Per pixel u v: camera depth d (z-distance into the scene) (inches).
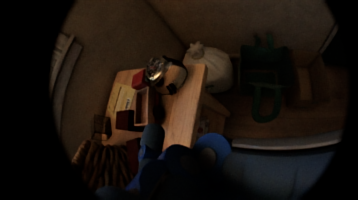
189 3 21.42
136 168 5.82
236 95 35.83
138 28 20.56
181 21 27.71
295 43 23.16
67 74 7.65
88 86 11.79
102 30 12.78
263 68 34.17
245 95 34.55
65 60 7.01
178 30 31.63
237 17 22.84
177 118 8.28
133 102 11.37
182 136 7.57
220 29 28.35
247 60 31.93
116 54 16.70
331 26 10.42
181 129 7.81
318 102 16.22
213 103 15.68
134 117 7.82
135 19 19.19
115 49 16.31
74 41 8.12
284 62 24.53
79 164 2.78
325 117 18.62
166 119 8.66
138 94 8.89
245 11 20.42
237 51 36.37
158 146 2.84
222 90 34.22
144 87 8.61
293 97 22.74
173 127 8.14
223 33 29.64
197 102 8.12
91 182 2.64
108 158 5.71
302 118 23.42
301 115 23.89
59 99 6.21
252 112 21.23
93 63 12.40
